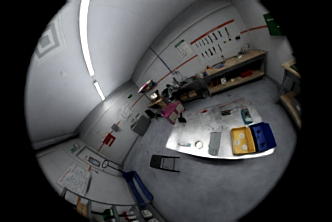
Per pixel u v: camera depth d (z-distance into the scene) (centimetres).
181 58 186.4
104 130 203.4
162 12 56.1
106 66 110.9
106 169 98.2
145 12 43.6
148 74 298.0
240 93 98.6
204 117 72.3
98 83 128.5
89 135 143.8
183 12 65.4
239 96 98.1
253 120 22.0
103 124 208.3
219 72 116.6
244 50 53.7
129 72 271.7
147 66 260.5
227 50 93.7
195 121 78.7
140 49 166.7
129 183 89.5
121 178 99.1
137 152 217.0
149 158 159.4
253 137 14.2
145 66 268.2
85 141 120.3
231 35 54.5
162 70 253.6
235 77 116.0
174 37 136.7
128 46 113.8
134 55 175.6
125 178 98.0
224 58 116.2
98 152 142.6
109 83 189.5
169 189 57.1
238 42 56.2
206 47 122.6
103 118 215.7
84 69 56.4
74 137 75.9
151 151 181.3
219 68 111.4
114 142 217.7
